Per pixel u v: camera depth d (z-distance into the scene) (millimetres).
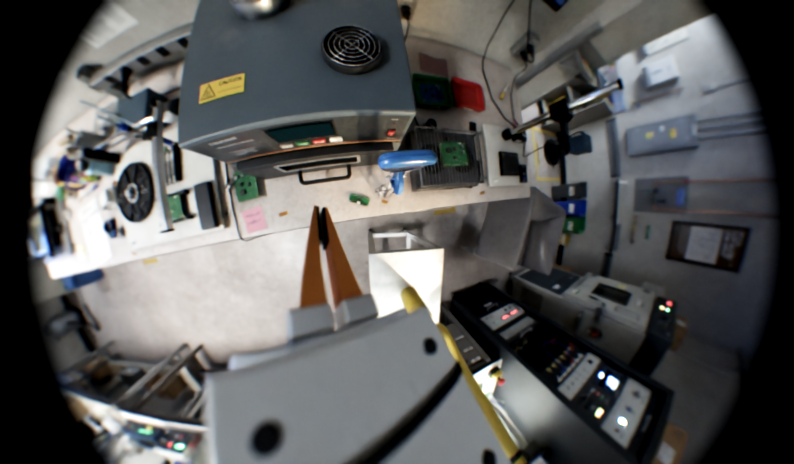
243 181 340
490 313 1285
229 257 1034
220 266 1013
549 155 382
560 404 441
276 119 168
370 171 453
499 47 440
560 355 697
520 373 721
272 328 1214
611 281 1064
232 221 355
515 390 745
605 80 972
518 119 589
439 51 445
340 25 161
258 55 137
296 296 1252
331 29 149
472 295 1617
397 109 212
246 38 123
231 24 107
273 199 385
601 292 1113
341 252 78
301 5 133
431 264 702
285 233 1163
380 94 201
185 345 879
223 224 336
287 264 1198
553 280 1514
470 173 486
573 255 2068
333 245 79
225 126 145
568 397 457
